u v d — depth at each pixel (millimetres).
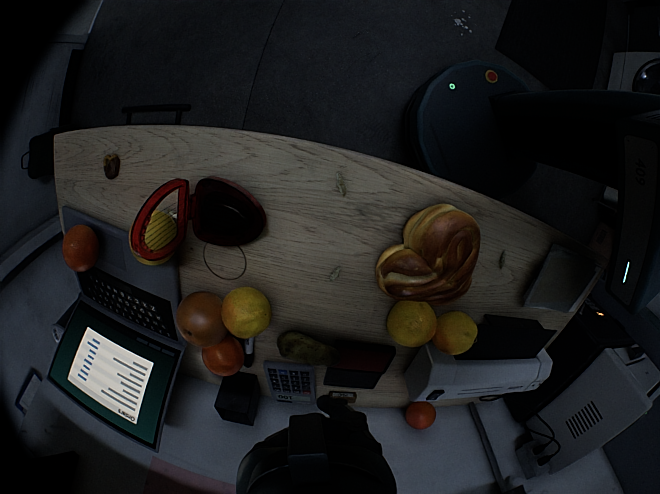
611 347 439
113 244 232
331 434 122
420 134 682
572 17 516
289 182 258
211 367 306
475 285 372
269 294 335
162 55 489
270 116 780
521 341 415
